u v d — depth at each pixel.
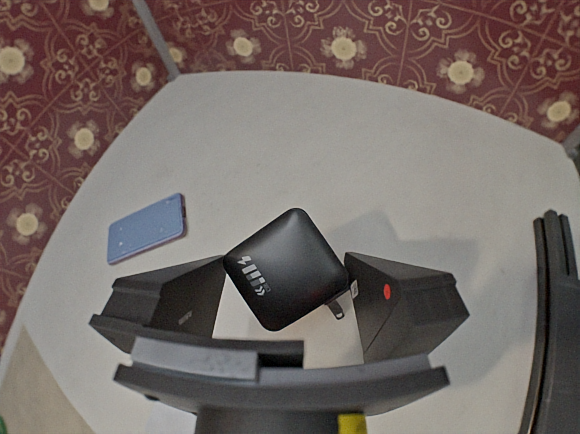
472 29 0.223
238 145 0.362
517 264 0.202
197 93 0.477
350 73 0.406
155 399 0.054
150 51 0.453
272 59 0.440
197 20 0.388
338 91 0.397
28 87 0.231
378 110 0.357
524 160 0.267
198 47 0.459
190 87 0.501
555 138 0.267
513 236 0.219
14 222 0.267
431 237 0.244
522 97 0.258
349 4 0.281
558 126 0.247
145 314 0.068
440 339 0.071
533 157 0.266
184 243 0.292
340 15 0.305
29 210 0.295
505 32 0.196
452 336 0.187
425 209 0.262
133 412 0.187
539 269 0.185
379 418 0.163
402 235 0.252
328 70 0.419
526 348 0.154
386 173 0.295
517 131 0.297
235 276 0.152
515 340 0.163
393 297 0.079
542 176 0.247
